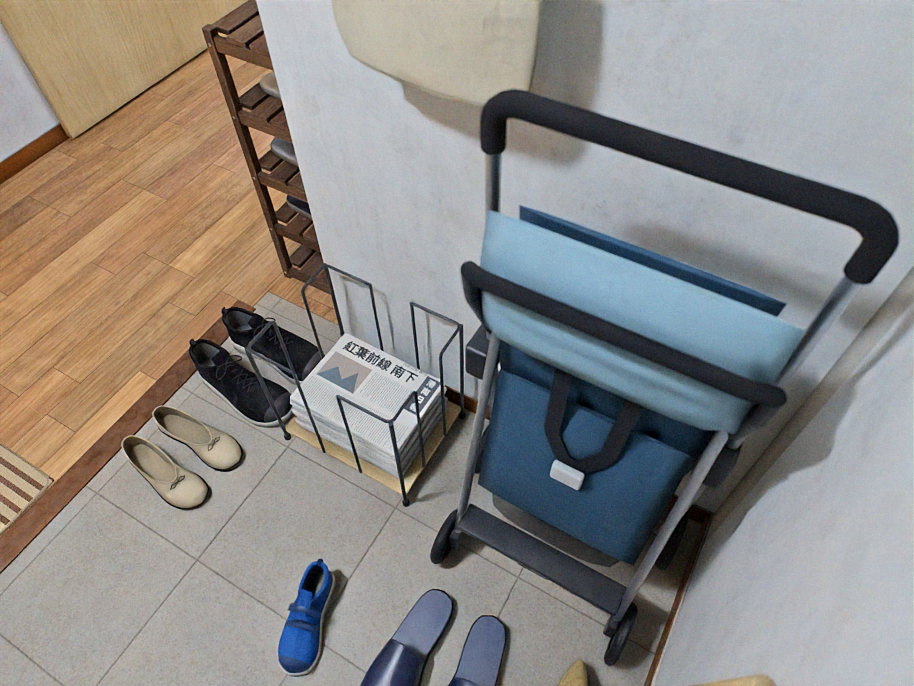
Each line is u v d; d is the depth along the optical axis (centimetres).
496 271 76.8
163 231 201.8
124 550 142.4
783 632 65.5
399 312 146.9
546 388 101.3
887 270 79.6
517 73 76.7
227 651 130.1
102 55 225.4
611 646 120.8
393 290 141.4
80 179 217.0
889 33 62.1
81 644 131.1
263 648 130.3
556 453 102.6
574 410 97.8
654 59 75.5
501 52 75.8
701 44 71.6
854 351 86.3
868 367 77.0
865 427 68.6
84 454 155.8
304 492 150.1
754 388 64.4
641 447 95.1
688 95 76.5
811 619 59.8
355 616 133.8
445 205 112.6
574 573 120.8
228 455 152.6
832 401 86.0
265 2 100.0
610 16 74.5
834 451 75.5
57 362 172.6
